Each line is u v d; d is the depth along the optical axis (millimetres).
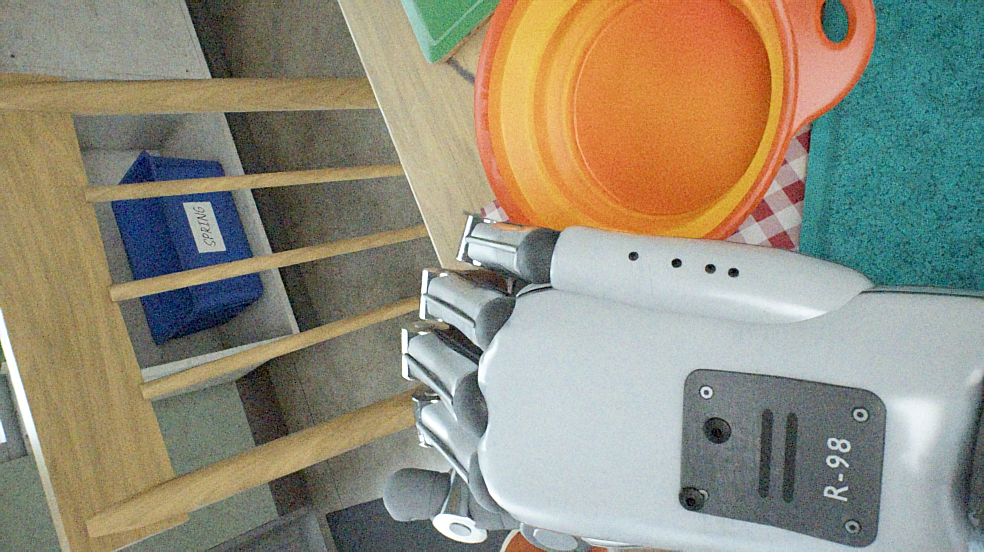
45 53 1524
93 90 587
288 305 1690
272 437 1905
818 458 148
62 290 543
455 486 229
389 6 415
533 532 210
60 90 572
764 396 153
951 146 240
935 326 144
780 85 244
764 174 235
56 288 541
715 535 163
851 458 144
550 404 174
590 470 172
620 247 174
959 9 233
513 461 182
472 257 224
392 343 1605
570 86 331
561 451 174
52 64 1525
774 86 248
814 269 160
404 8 399
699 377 158
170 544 1638
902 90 247
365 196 1602
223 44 1908
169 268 1823
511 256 194
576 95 335
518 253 187
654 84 308
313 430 604
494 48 306
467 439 212
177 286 593
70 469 496
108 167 1878
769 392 152
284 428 1937
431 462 1569
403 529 1658
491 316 185
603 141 328
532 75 317
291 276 1777
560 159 331
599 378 168
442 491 229
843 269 161
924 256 249
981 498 130
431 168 410
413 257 1523
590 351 169
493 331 184
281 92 693
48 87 567
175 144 1932
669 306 168
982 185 236
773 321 159
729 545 164
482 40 373
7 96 547
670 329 165
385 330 1615
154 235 1832
